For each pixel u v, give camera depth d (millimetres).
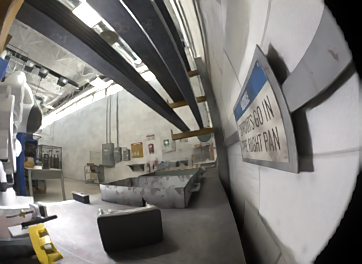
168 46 226
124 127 5381
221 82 652
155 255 141
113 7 324
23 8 64
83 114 6857
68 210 314
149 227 184
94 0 275
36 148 3773
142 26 176
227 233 163
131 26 426
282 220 111
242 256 85
